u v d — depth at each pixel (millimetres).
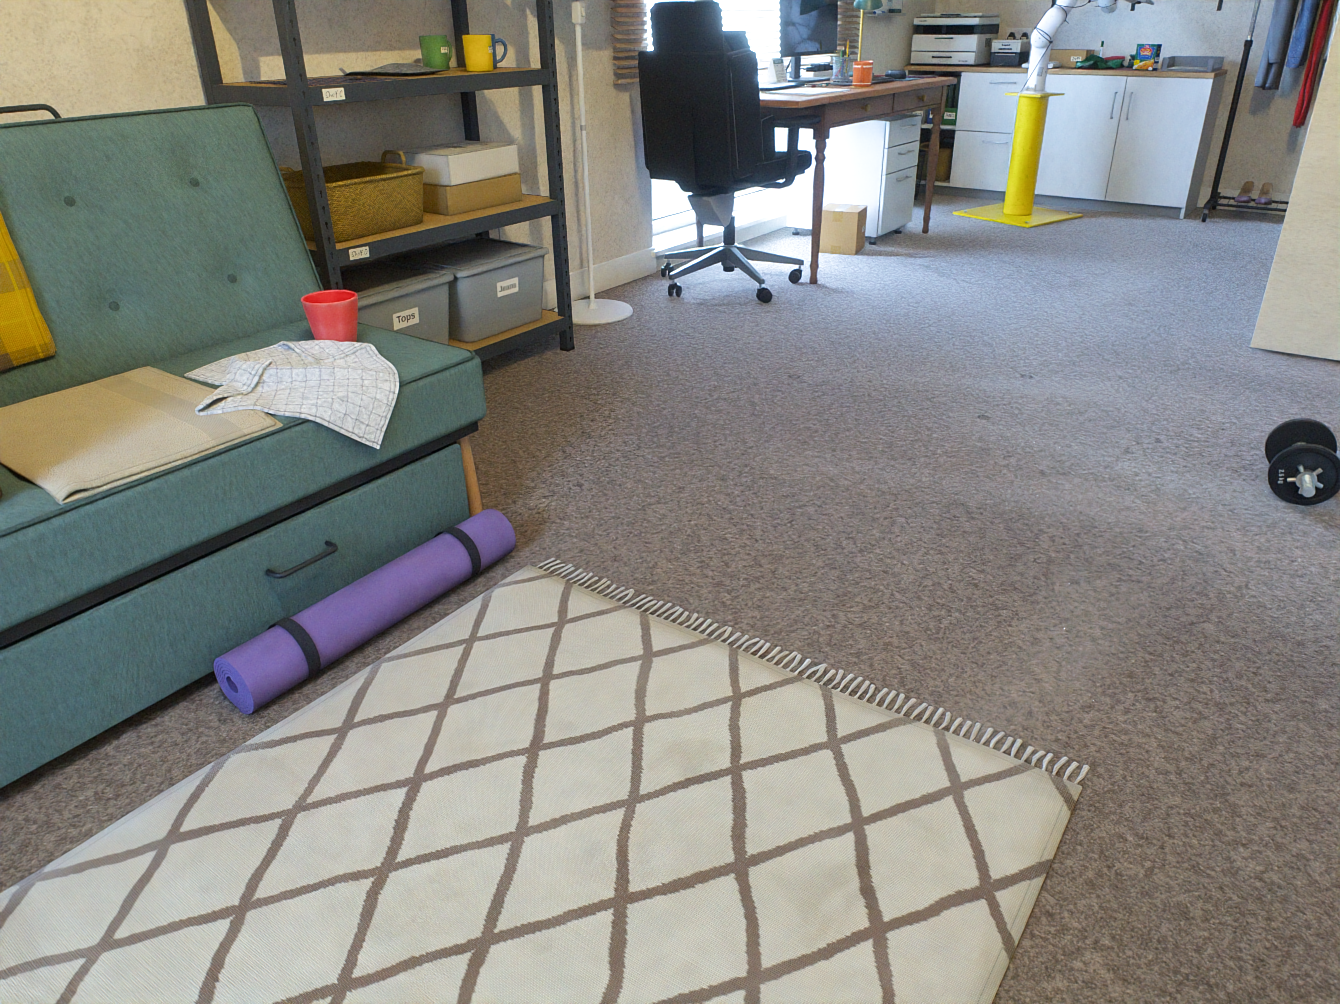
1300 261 2926
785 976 1089
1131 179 5144
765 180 3510
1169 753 1415
